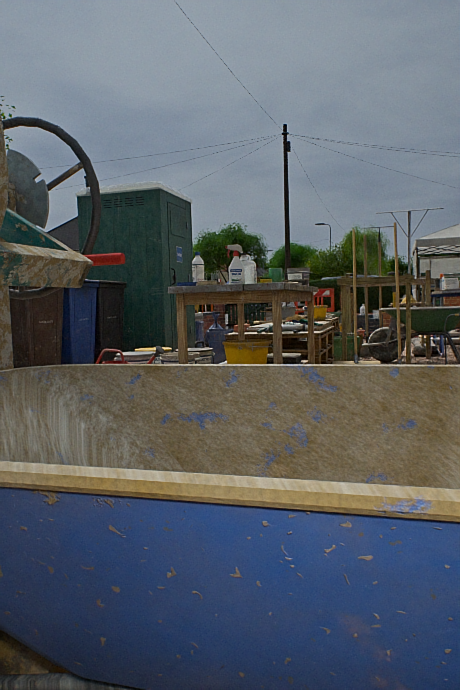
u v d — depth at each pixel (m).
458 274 6.512
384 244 49.326
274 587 0.393
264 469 0.901
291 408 0.920
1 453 0.797
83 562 0.436
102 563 0.430
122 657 0.484
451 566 0.344
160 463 0.949
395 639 0.387
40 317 5.246
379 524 0.341
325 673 0.424
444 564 0.344
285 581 0.388
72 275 1.069
